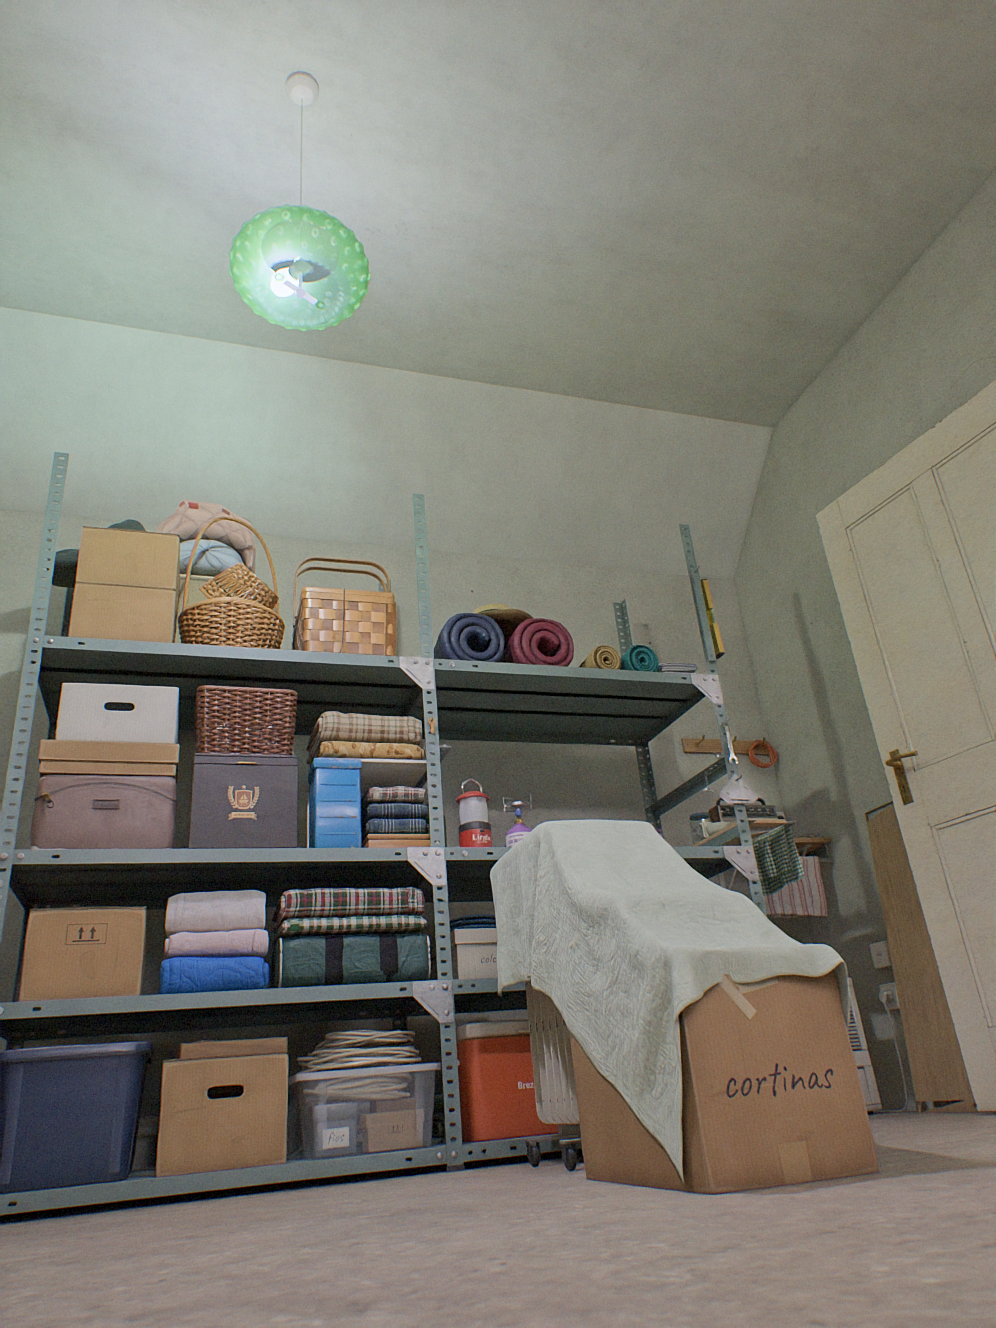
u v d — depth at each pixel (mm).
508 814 3534
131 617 2655
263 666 2815
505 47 2559
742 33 2579
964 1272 729
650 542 4209
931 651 2969
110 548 2730
